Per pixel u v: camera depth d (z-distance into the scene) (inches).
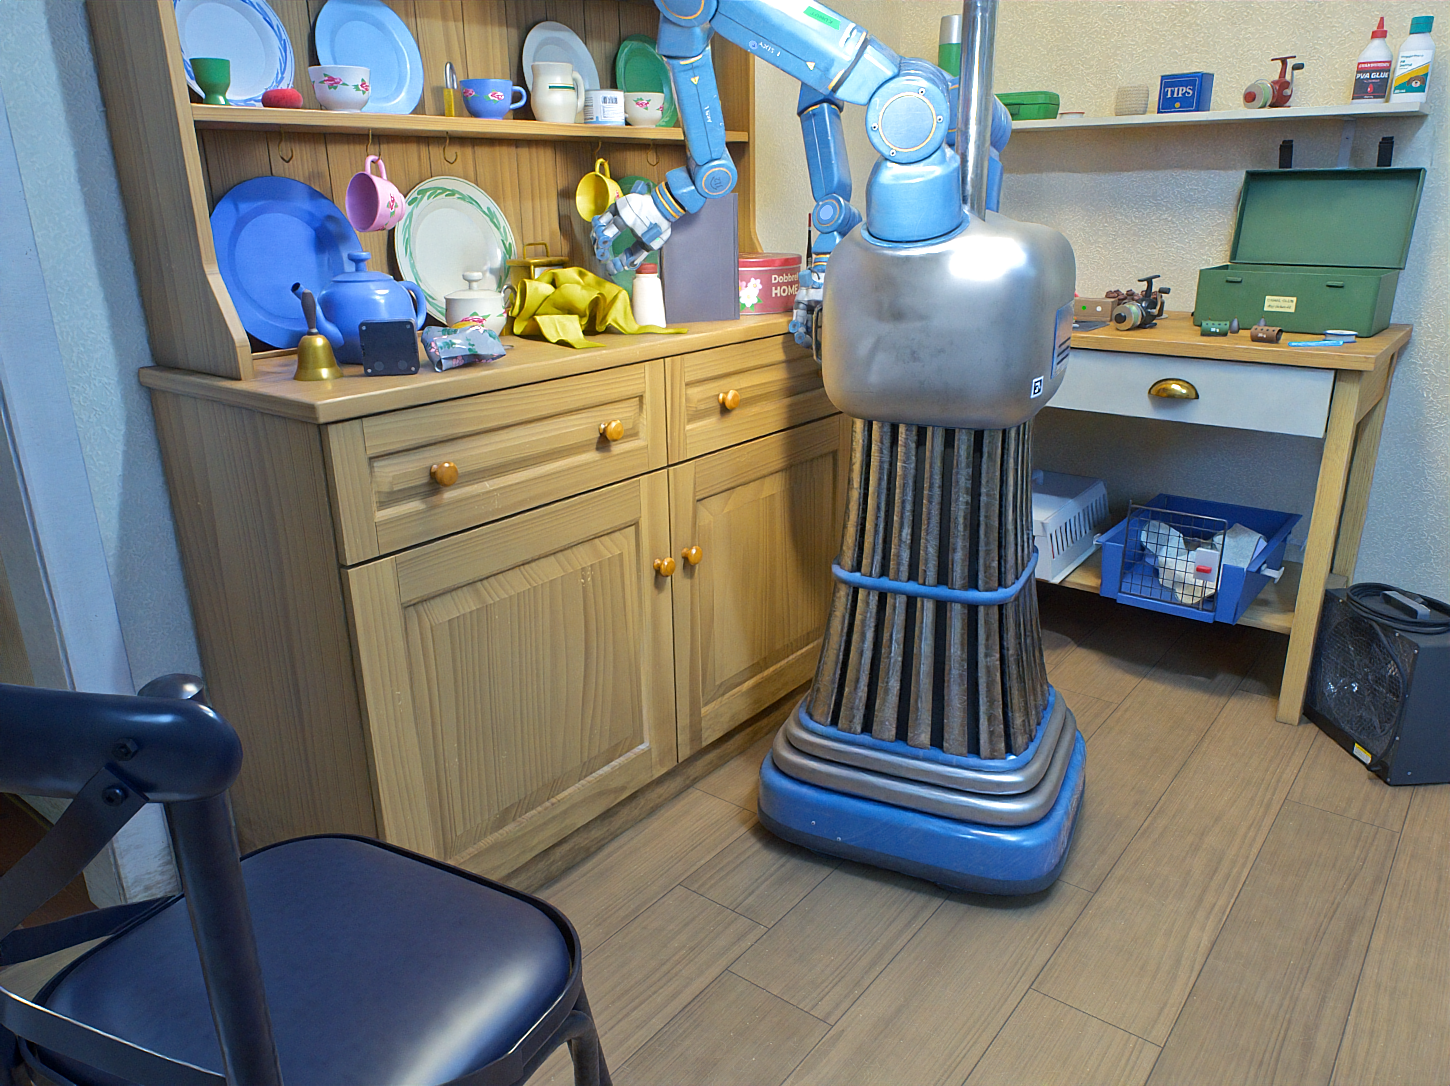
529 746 64.90
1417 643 76.60
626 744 72.72
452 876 42.25
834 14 54.53
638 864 72.07
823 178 73.19
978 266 57.52
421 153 70.11
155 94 52.01
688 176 65.08
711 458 73.81
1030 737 68.79
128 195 56.45
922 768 67.48
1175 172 102.98
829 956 63.25
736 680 82.13
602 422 64.51
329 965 36.39
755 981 61.33
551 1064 55.70
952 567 64.76
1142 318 91.81
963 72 60.43
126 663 61.66
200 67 53.52
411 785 58.02
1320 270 93.71
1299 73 94.61
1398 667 77.32
